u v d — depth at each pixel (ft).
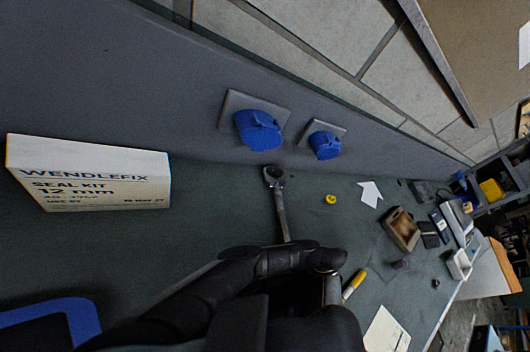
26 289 0.582
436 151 2.656
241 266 0.363
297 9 0.688
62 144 0.568
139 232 0.796
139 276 0.747
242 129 0.861
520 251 18.145
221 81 0.753
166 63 0.638
